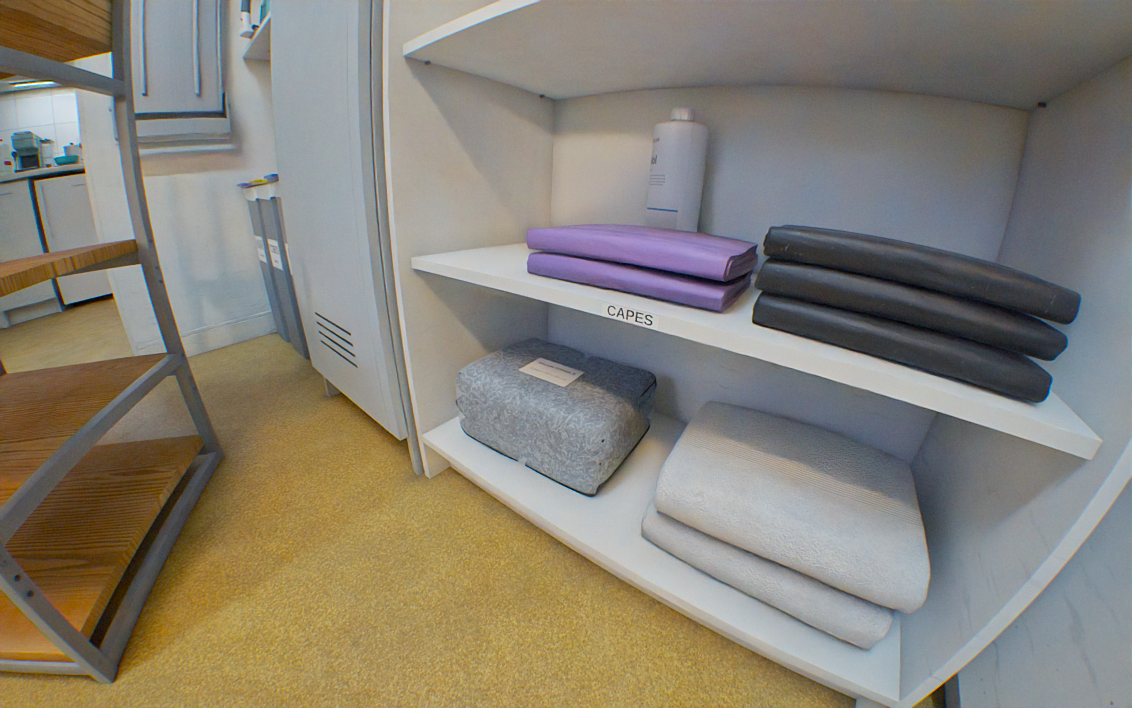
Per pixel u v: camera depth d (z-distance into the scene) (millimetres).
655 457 625
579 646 420
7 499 194
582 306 373
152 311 931
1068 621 171
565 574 520
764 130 494
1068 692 138
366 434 788
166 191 877
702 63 423
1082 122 198
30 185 1116
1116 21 108
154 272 478
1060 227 236
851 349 275
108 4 285
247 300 1196
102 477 455
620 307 347
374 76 422
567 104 663
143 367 481
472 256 554
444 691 354
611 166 654
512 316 757
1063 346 174
